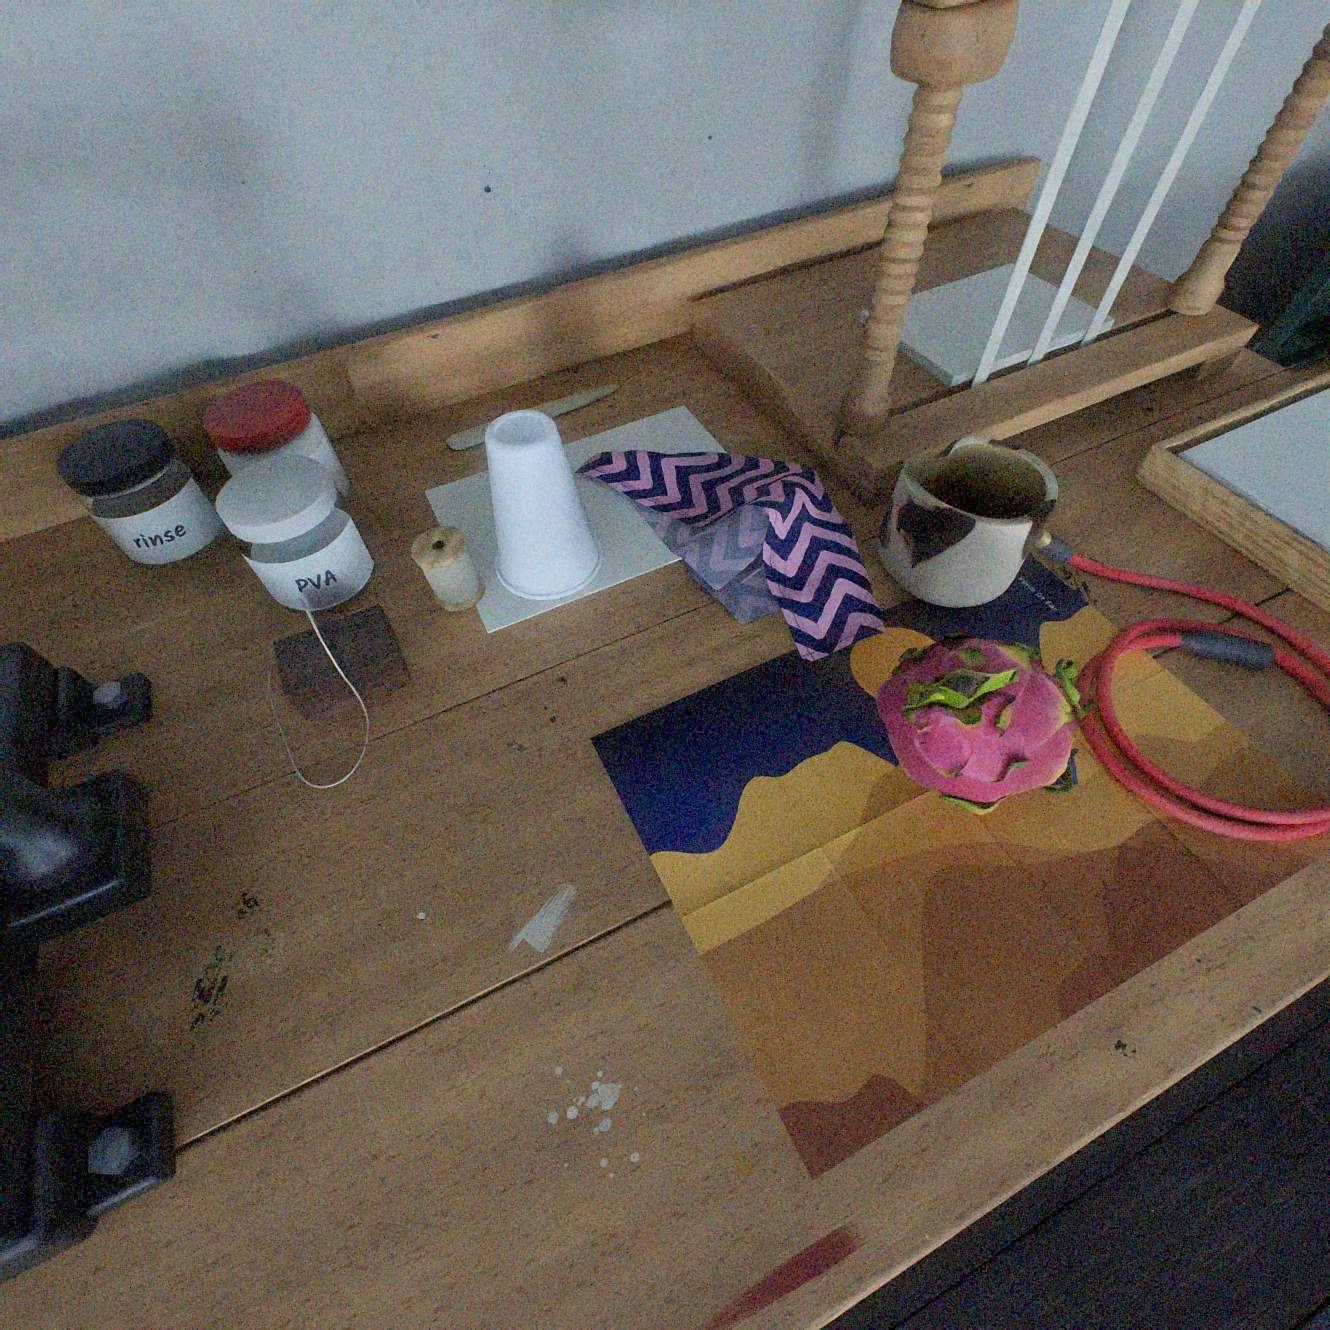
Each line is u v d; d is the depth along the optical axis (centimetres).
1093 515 43.9
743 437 50.6
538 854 32.6
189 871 33.0
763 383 50.7
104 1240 24.9
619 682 38.2
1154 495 44.7
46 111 37.4
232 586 44.2
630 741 35.8
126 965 30.6
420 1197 25.1
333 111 42.5
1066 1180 93.9
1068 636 38.3
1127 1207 91.9
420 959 30.1
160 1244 24.7
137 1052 28.5
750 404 52.9
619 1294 23.3
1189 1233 90.0
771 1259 23.6
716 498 45.8
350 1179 25.6
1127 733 34.6
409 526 46.7
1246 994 27.6
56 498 47.3
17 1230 22.3
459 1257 24.1
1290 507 40.1
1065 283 44.1
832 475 47.2
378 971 29.8
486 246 51.8
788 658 38.4
